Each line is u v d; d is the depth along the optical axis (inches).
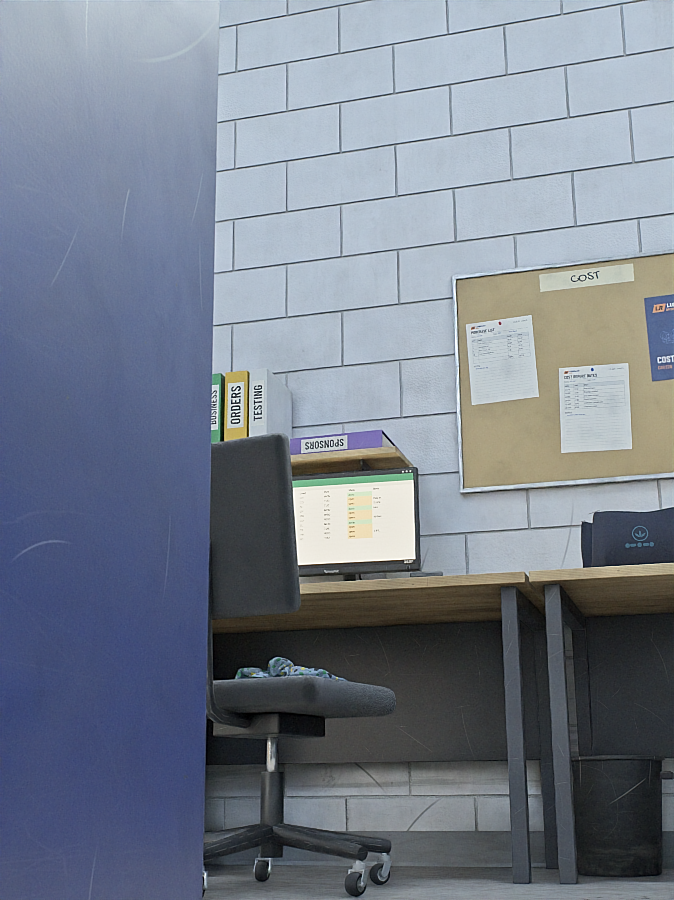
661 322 154.04
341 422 163.60
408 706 148.36
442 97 171.47
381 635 151.49
